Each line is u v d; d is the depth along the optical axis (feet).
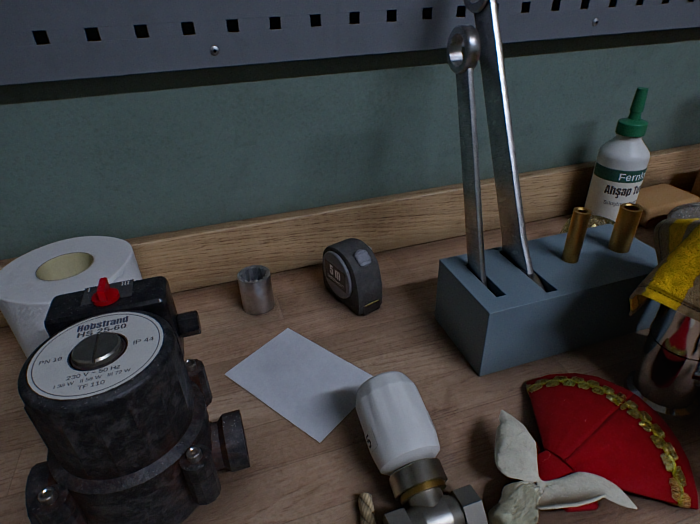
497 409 1.259
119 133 1.472
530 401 1.279
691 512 1.013
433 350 1.457
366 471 1.115
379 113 1.712
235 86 1.511
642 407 1.123
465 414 1.248
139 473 0.856
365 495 1.030
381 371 1.388
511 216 1.405
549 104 1.926
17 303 1.206
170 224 1.673
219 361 1.441
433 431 1.045
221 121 1.551
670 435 1.076
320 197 1.808
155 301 0.975
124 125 1.465
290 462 1.141
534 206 2.104
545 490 0.986
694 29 1.967
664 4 1.778
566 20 1.683
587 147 2.106
